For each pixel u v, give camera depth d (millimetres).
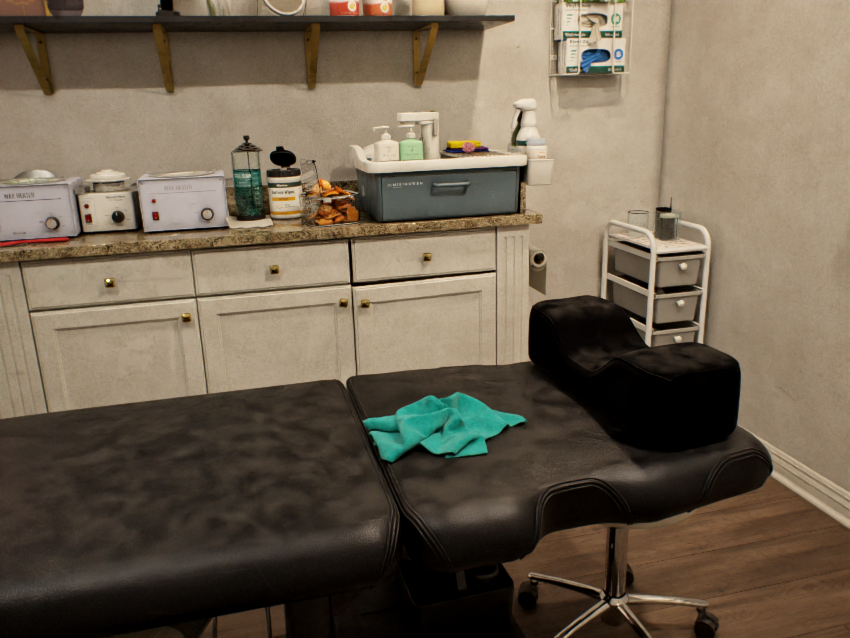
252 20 2236
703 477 1274
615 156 2990
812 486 2377
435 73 2718
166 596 1019
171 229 2276
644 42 2890
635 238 2900
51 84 2410
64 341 2182
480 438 1324
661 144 3027
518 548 1142
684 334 2807
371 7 2404
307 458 1299
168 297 2220
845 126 2122
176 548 1063
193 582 1031
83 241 2164
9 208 2160
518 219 2408
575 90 2872
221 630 1866
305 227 2294
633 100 2944
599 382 1425
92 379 2233
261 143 2630
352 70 2641
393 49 2657
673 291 2930
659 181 3071
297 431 1407
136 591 1013
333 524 1113
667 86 2952
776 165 2406
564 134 2909
